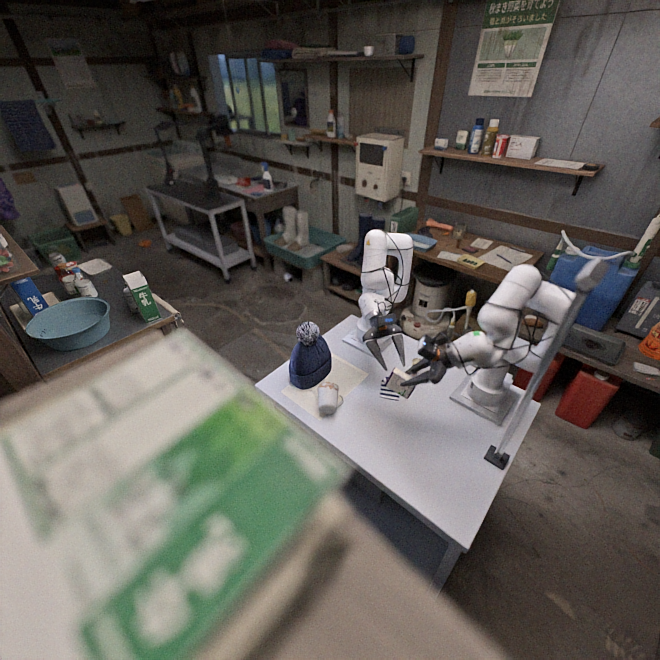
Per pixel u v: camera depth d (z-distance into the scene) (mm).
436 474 1043
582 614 1406
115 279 1979
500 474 1039
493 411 1195
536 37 1766
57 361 1444
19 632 224
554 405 2208
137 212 4630
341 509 263
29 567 251
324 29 2525
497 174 2176
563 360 2012
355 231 3237
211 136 4142
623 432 1996
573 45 1693
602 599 1442
